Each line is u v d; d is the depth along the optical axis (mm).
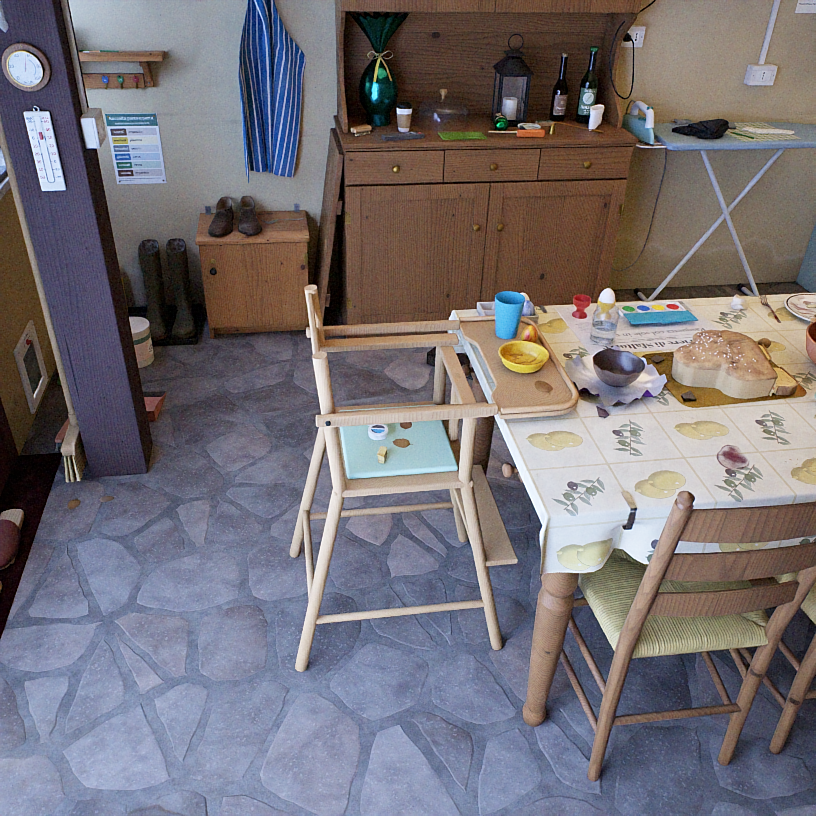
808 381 1926
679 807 1809
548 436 1707
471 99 3455
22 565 2383
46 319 2471
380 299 3461
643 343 2062
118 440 2668
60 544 2467
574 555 1553
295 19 3186
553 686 2073
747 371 1822
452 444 1993
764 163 3853
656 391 1837
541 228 3389
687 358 1867
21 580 2336
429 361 3411
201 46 3189
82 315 2398
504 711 2007
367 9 2940
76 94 2105
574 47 3399
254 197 3564
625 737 1956
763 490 1571
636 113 3479
